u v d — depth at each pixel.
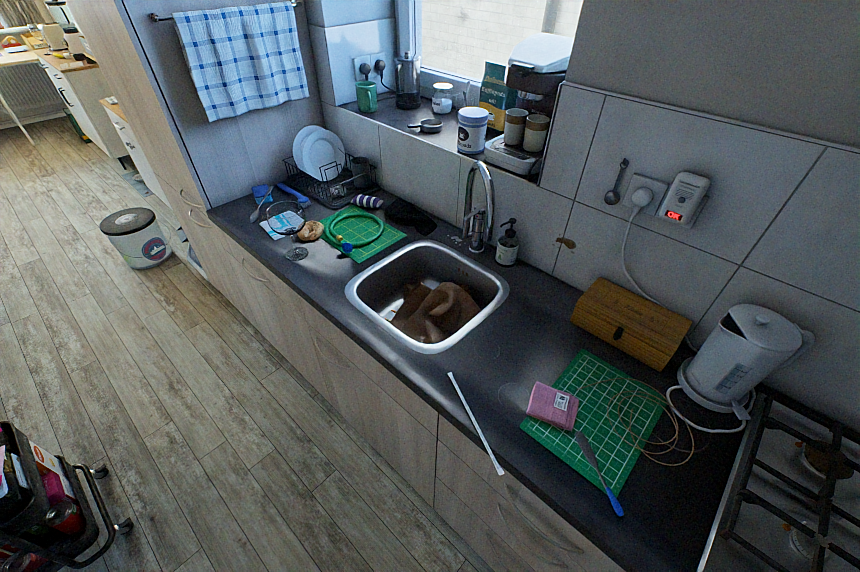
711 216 0.841
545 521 0.826
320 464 1.690
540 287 1.185
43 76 4.357
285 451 1.729
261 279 1.369
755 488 0.757
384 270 1.263
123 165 3.652
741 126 0.732
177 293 2.458
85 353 2.106
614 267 1.063
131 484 1.619
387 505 1.574
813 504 0.737
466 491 1.067
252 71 1.321
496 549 1.138
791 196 0.734
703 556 0.676
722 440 0.835
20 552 1.244
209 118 1.287
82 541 1.309
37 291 2.453
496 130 1.363
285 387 1.969
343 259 1.271
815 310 0.797
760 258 0.817
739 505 0.710
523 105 1.185
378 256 1.285
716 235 0.852
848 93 0.627
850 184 0.672
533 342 1.026
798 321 0.828
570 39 1.047
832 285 0.758
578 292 1.171
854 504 0.738
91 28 1.314
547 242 1.176
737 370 0.804
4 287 2.475
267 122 1.491
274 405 1.894
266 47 1.311
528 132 1.117
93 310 2.340
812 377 0.863
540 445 0.821
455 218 1.404
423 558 1.444
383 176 1.574
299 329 1.423
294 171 1.677
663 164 0.854
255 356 2.108
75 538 1.365
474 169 1.074
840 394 0.843
